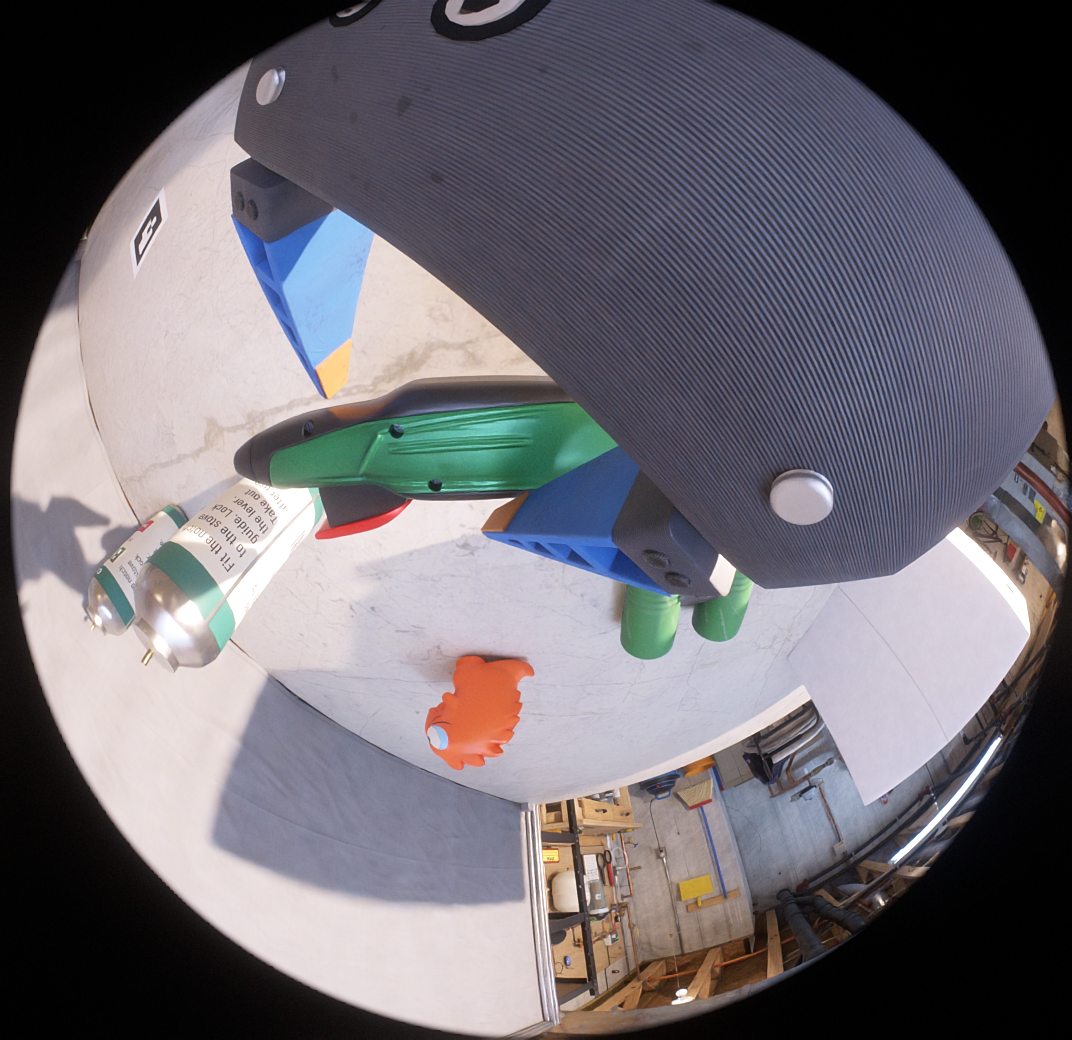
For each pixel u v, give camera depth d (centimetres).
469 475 10.3
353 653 33.0
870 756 18.3
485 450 10.0
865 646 26.9
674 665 37.5
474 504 25.0
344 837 27.6
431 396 9.0
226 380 17.8
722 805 189.2
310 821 25.1
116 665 10.9
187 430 18.9
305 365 7.8
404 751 48.1
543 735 44.6
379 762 45.9
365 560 26.8
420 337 19.0
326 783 32.9
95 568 12.1
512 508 10.6
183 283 12.0
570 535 6.4
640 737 48.8
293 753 32.0
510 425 9.8
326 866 20.2
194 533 11.0
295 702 38.7
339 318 6.9
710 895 101.8
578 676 36.5
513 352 20.0
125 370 13.1
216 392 18.1
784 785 188.2
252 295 15.1
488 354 20.0
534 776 56.2
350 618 30.2
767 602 33.8
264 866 12.0
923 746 10.4
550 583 29.1
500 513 11.4
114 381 12.8
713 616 26.8
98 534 13.8
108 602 9.2
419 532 25.8
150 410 16.7
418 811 44.5
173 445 19.2
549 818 132.5
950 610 14.2
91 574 11.1
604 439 10.7
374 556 26.7
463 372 20.4
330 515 10.6
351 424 8.9
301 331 5.8
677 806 196.4
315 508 21.8
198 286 12.9
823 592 35.0
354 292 6.6
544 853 77.8
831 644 33.3
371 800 38.1
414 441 9.3
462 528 25.9
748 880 117.6
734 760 241.8
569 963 43.7
